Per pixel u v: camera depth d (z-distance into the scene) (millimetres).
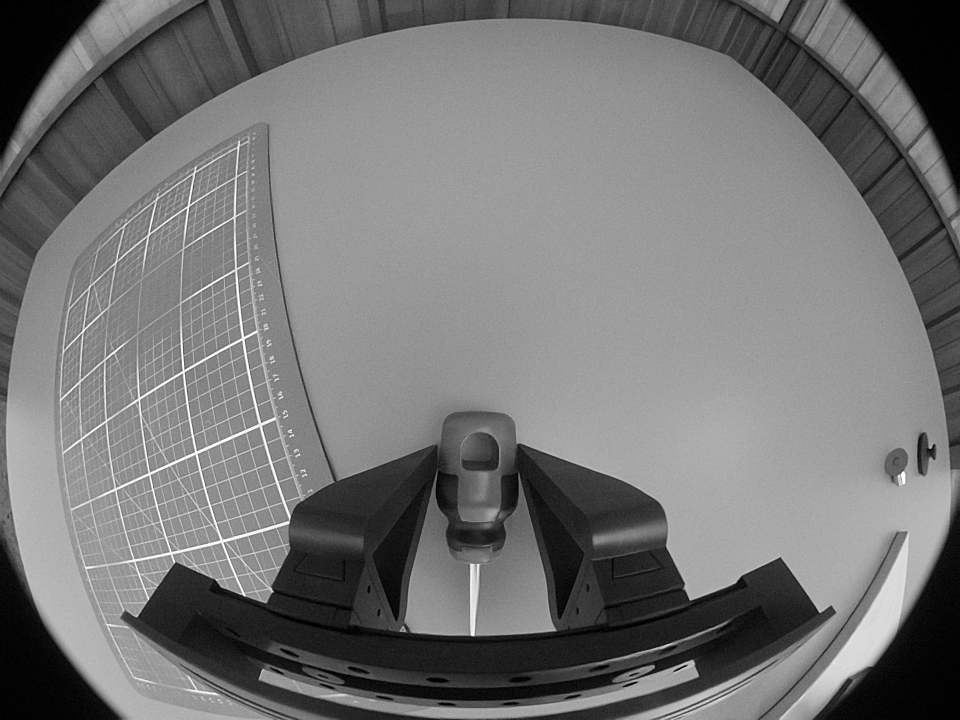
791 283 186
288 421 145
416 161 202
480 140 210
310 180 197
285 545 126
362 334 163
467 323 166
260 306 163
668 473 144
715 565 127
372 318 166
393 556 92
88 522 108
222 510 128
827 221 223
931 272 260
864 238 230
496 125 217
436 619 121
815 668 75
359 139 211
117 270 173
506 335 165
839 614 95
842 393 158
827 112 421
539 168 202
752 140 253
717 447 148
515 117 222
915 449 136
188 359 152
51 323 159
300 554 61
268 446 141
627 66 278
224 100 253
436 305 169
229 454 138
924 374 168
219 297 165
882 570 93
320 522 64
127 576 102
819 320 178
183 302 164
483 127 216
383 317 166
